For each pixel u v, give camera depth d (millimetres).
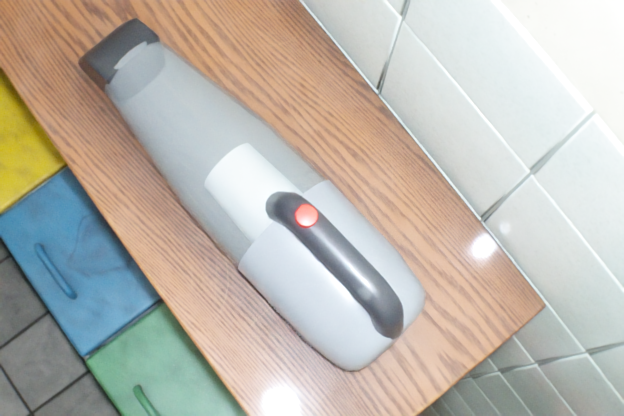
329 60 786
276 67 782
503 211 704
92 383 1753
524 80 537
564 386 845
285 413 706
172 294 727
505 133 610
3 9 787
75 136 759
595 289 638
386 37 689
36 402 1738
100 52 706
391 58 708
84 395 1746
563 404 885
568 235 622
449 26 580
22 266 1225
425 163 765
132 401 1183
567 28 465
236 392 709
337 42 797
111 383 1188
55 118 762
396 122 774
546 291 730
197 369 1198
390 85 749
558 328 760
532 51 506
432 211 754
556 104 521
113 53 701
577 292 672
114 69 690
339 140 767
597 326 678
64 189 1255
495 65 558
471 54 578
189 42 785
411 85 707
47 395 1743
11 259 1811
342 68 785
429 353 723
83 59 726
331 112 774
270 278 648
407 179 761
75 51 779
